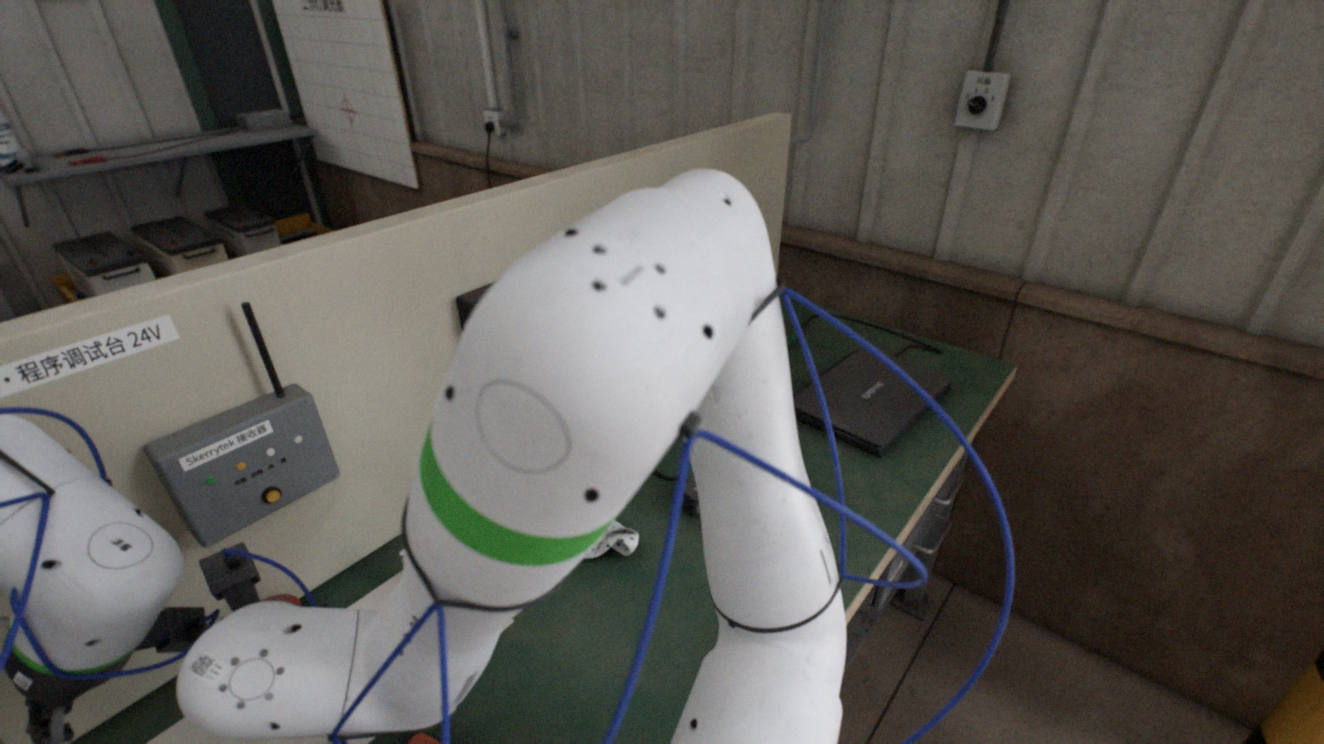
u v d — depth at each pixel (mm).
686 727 538
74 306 680
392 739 796
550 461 296
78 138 2907
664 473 1223
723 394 479
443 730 395
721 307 350
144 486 760
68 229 2973
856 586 995
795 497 542
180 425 768
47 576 511
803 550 554
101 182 3020
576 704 834
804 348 497
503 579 370
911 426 1347
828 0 1595
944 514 1771
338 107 3210
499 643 911
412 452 1051
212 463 764
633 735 800
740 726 513
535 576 374
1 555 506
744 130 1477
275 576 932
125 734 802
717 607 612
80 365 674
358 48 2883
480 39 2444
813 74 1690
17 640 548
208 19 3125
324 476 885
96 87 2896
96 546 529
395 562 1038
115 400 709
